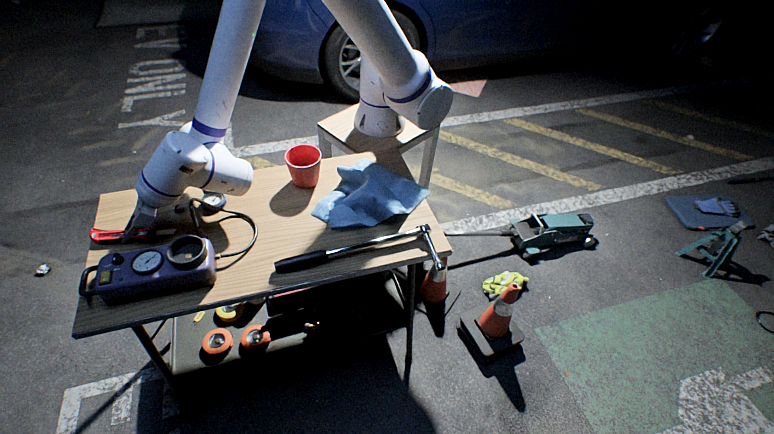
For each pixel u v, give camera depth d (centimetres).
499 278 186.0
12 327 167.0
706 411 155.2
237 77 96.3
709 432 150.2
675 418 153.1
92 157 239.6
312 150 117.6
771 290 194.9
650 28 312.5
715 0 312.7
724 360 169.6
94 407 147.7
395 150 132.5
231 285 95.8
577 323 178.4
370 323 148.3
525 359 166.5
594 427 149.7
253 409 149.4
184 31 356.9
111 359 159.7
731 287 195.1
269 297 149.7
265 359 137.7
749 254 209.7
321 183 120.5
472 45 279.4
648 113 297.7
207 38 349.7
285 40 241.5
